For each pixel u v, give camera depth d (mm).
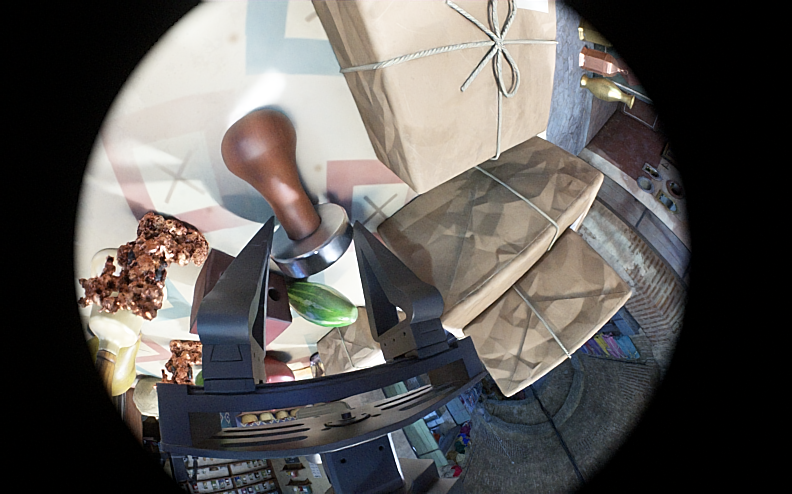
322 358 298
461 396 5707
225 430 58
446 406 4481
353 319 176
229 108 79
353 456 55
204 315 52
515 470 2867
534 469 2638
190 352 174
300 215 109
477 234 144
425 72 62
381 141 110
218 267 124
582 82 987
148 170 70
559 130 1380
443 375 104
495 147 106
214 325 53
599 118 1529
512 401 6809
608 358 2630
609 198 1492
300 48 73
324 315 168
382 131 99
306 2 54
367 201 170
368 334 259
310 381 66
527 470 2715
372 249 118
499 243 133
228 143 68
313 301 170
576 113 1297
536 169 142
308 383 65
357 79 81
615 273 97
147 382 169
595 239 1751
